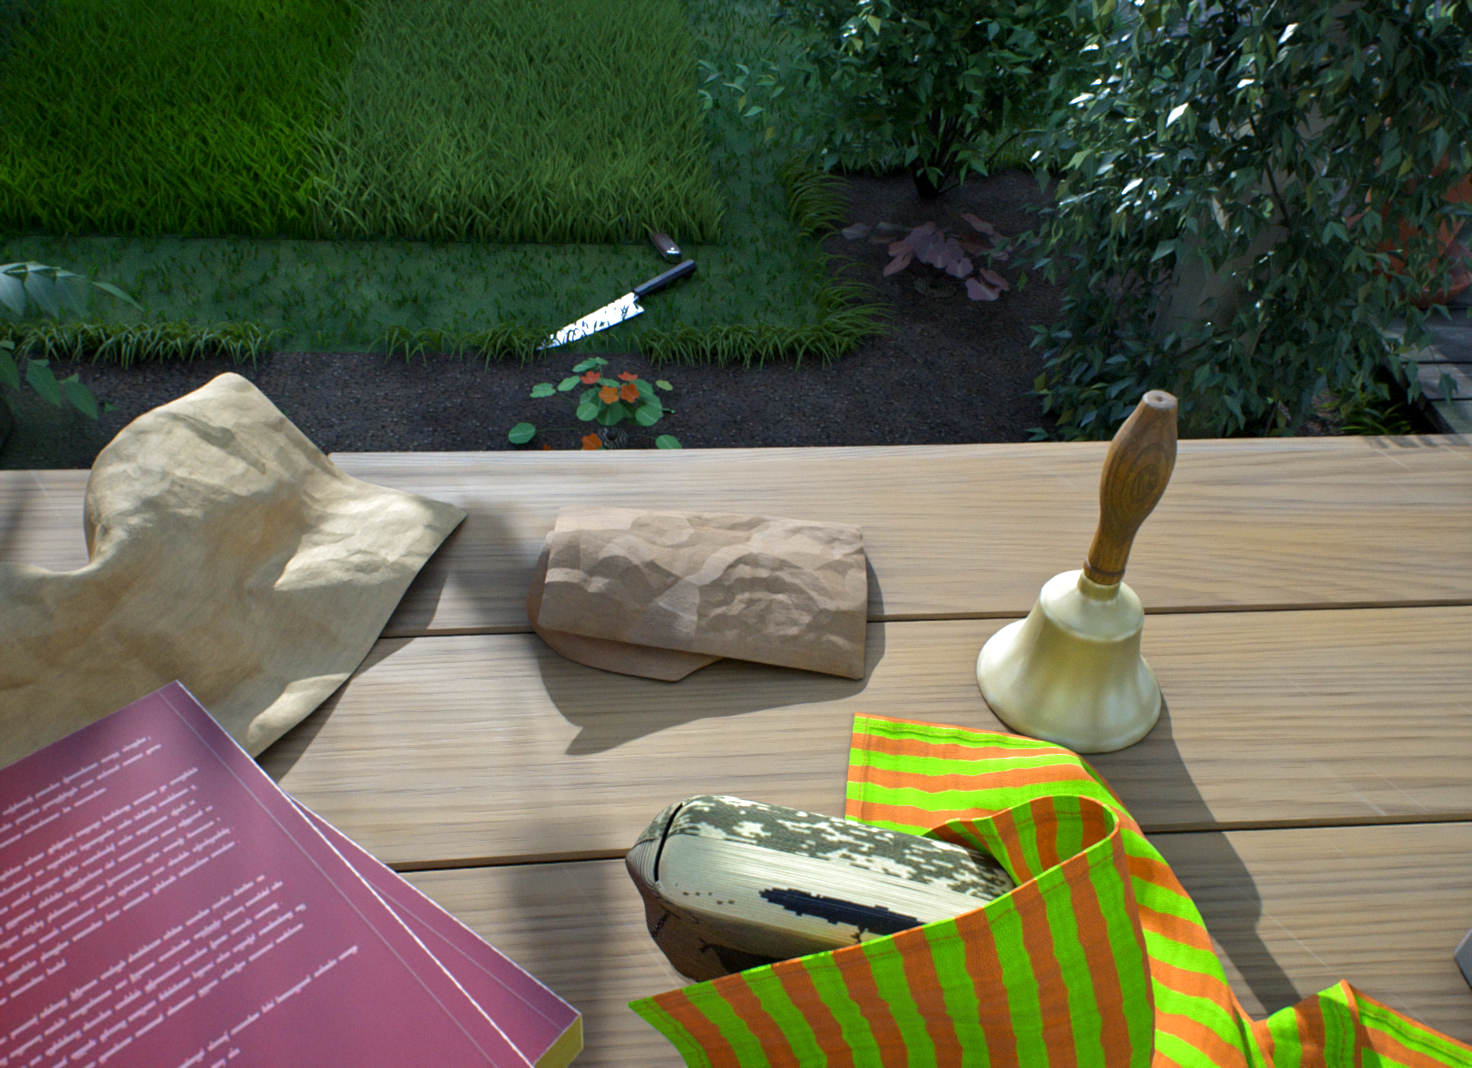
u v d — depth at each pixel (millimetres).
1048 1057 426
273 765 554
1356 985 509
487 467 709
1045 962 404
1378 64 1485
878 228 2372
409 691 588
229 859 362
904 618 644
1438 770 591
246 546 603
